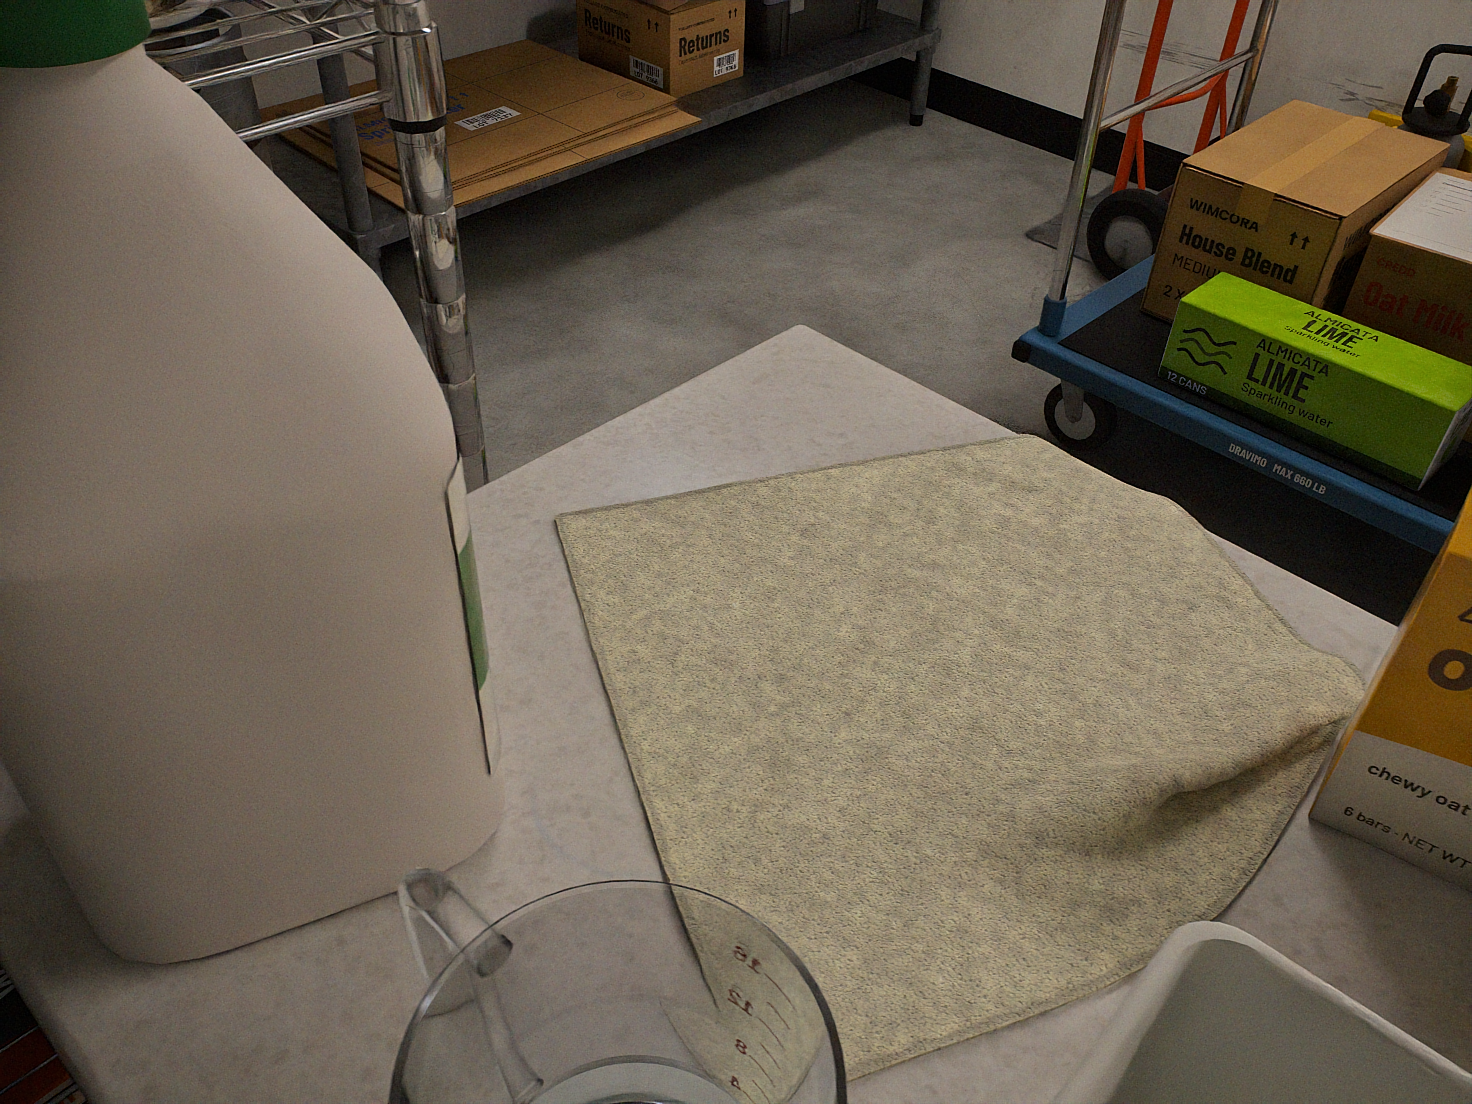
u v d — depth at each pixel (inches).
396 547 13.79
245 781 14.80
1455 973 17.04
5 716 13.25
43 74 11.46
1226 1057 10.34
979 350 92.56
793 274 100.59
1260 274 75.10
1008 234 107.07
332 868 16.40
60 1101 30.09
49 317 11.78
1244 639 21.73
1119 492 24.80
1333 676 20.41
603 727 19.87
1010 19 117.23
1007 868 17.92
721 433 26.10
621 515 23.81
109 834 14.56
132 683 13.27
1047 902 17.57
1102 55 68.86
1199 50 106.14
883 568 22.82
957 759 19.46
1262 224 73.58
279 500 12.78
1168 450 83.56
